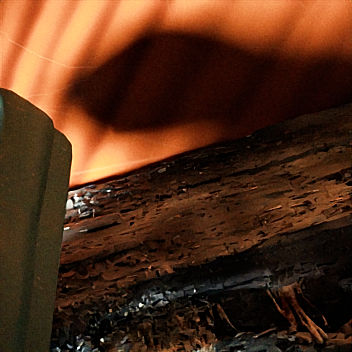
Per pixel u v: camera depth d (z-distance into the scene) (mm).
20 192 99
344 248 114
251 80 135
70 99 133
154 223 121
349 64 136
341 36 134
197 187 128
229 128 137
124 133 136
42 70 131
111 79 133
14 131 104
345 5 132
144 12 129
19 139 104
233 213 120
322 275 115
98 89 133
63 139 111
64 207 103
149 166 138
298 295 115
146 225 121
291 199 120
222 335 117
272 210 118
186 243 117
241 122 137
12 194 98
